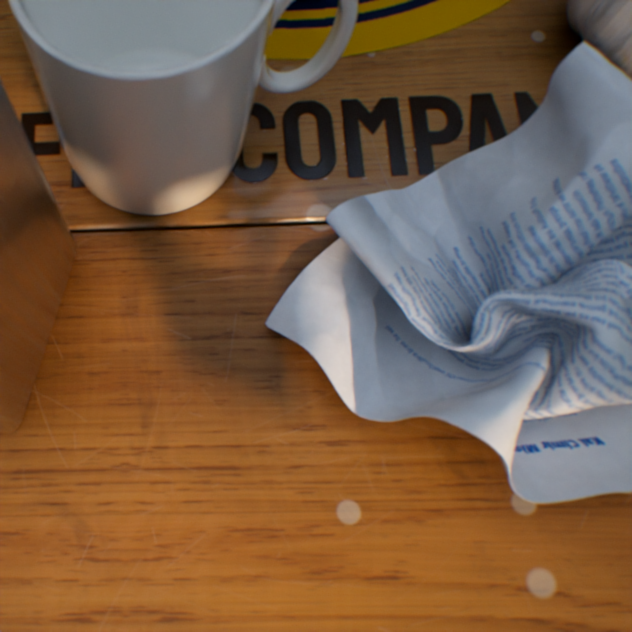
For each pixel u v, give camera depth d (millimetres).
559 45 251
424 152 242
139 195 218
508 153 211
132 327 230
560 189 188
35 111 255
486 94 247
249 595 205
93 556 211
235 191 242
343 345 214
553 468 195
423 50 253
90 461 219
